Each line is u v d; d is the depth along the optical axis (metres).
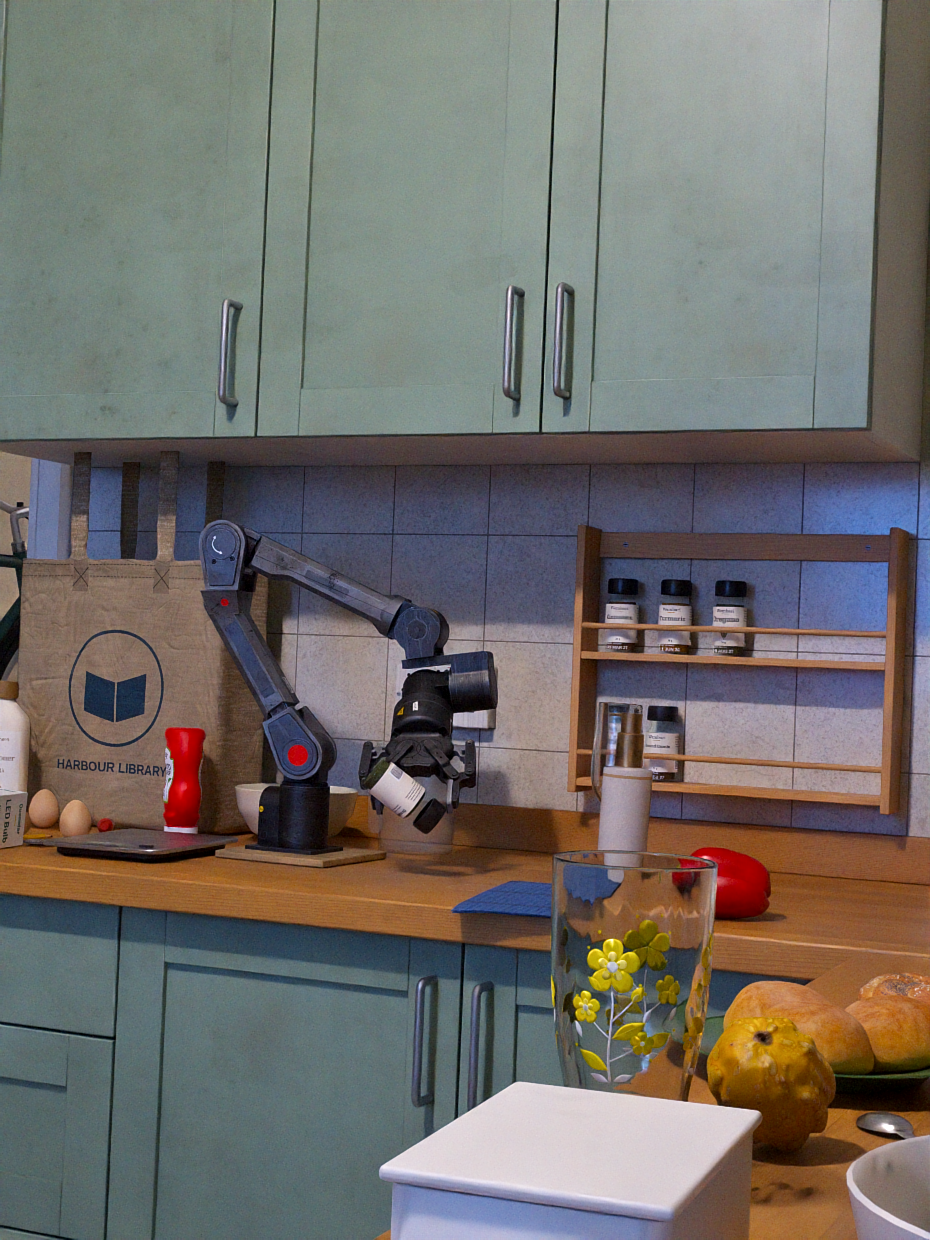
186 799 2.484
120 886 2.139
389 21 2.388
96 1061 2.188
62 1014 2.210
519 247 2.293
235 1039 2.122
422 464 2.678
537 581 2.607
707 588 2.506
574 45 2.274
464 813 2.626
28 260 2.605
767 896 1.948
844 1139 1.041
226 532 2.362
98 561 2.686
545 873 2.321
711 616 2.502
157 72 2.529
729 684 2.489
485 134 2.327
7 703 2.633
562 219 2.271
